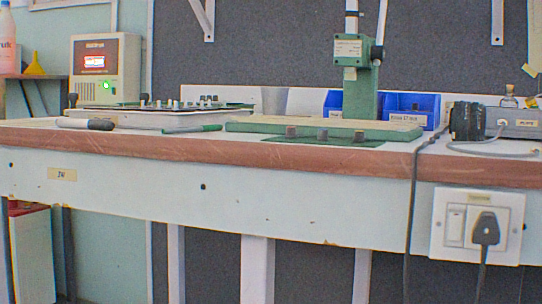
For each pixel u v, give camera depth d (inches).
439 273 61.60
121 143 33.04
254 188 30.55
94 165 34.58
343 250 65.66
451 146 28.78
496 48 57.07
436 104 44.86
